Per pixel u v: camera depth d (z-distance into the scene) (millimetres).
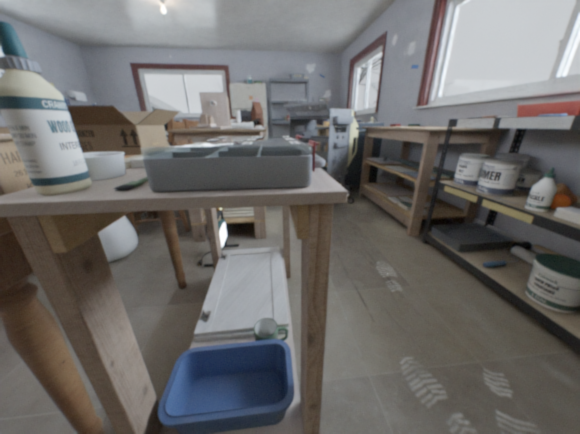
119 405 453
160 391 807
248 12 3301
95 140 841
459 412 744
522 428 705
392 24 3097
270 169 321
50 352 511
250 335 850
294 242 1820
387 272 1447
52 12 3274
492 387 814
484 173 1314
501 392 799
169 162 303
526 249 1516
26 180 432
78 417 590
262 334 835
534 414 738
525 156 1415
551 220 969
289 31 3983
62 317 366
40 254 324
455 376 850
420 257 1608
